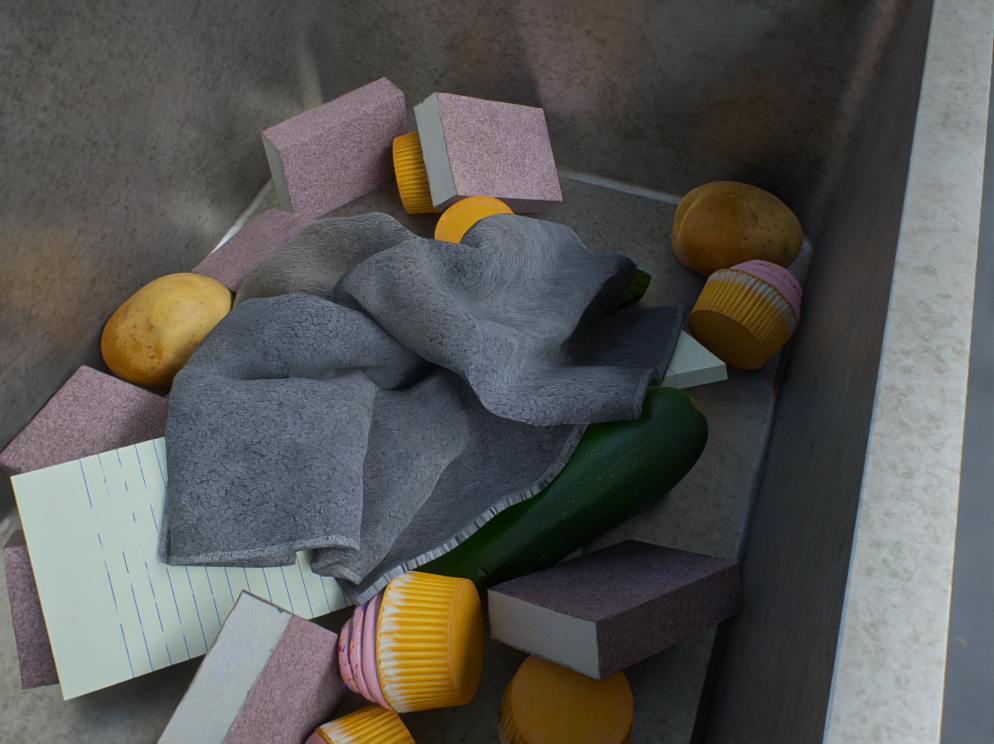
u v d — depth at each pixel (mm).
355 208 657
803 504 344
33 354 491
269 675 351
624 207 657
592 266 544
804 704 242
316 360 439
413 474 426
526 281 512
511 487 429
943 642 225
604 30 579
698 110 599
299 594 424
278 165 606
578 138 652
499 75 635
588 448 422
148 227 555
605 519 422
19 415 494
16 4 416
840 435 309
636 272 592
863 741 211
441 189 578
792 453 421
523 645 400
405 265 434
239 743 348
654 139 629
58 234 483
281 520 403
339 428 419
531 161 622
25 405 497
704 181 642
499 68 630
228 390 427
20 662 415
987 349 282
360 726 388
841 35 526
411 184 614
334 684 415
